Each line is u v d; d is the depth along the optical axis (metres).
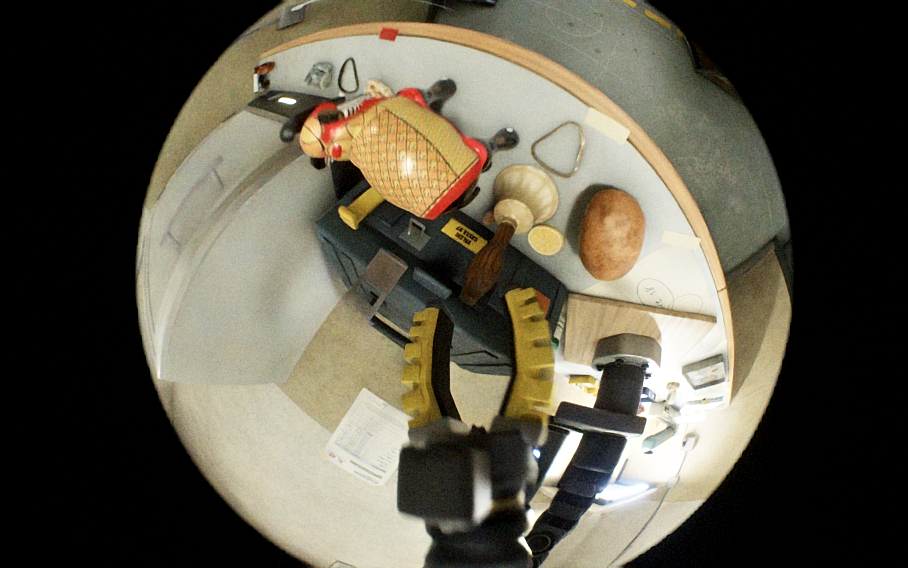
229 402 0.251
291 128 0.082
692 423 0.377
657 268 0.195
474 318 0.248
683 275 0.170
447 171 0.132
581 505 0.139
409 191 0.135
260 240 0.174
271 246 0.200
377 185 0.137
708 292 0.148
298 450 0.316
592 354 0.419
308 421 0.380
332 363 0.484
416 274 0.226
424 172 0.126
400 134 0.112
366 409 0.463
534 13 0.291
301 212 0.229
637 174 0.140
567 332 0.400
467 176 0.141
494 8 0.322
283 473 0.235
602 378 0.319
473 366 0.367
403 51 0.130
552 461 0.265
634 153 0.126
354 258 0.234
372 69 0.158
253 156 0.132
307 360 0.458
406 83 0.170
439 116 0.128
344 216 0.220
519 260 0.305
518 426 0.064
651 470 0.401
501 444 0.056
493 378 0.616
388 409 0.483
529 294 0.109
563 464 0.531
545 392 0.072
